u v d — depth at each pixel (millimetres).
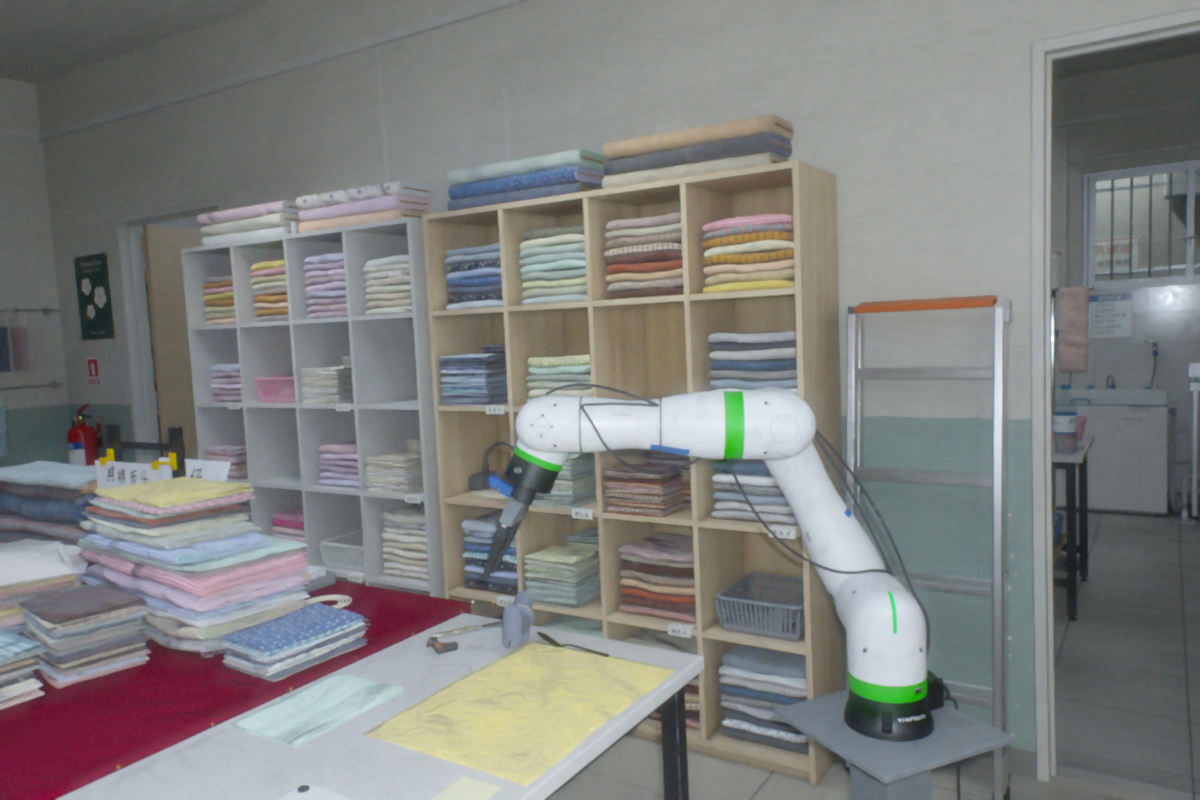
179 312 5136
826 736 1589
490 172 3068
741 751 2716
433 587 3364
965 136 2541
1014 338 2520
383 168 3779
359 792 1198
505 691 1499
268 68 4078
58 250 5233
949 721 1629
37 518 2648
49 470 2707
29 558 1908
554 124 3290
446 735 1350
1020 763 2618
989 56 2491
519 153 3388
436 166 3618
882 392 2732
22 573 1808
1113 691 3163
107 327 5035
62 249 5209
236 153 4289
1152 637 3657
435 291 3251
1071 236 6177
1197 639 3616
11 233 5076
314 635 1652
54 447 5269
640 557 2925
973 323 2574
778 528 2580
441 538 3399
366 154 3825
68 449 5060
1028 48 2439
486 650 1699
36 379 5185
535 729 1355
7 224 5059
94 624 1650
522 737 1331
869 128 2681
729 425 1556
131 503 1872
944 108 2565
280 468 4030
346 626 1712
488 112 3450
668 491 2846
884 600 1567
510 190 3062
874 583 1640
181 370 5147
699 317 2729
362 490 3524
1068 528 3847
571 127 3251
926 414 2668
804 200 2495
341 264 3542
